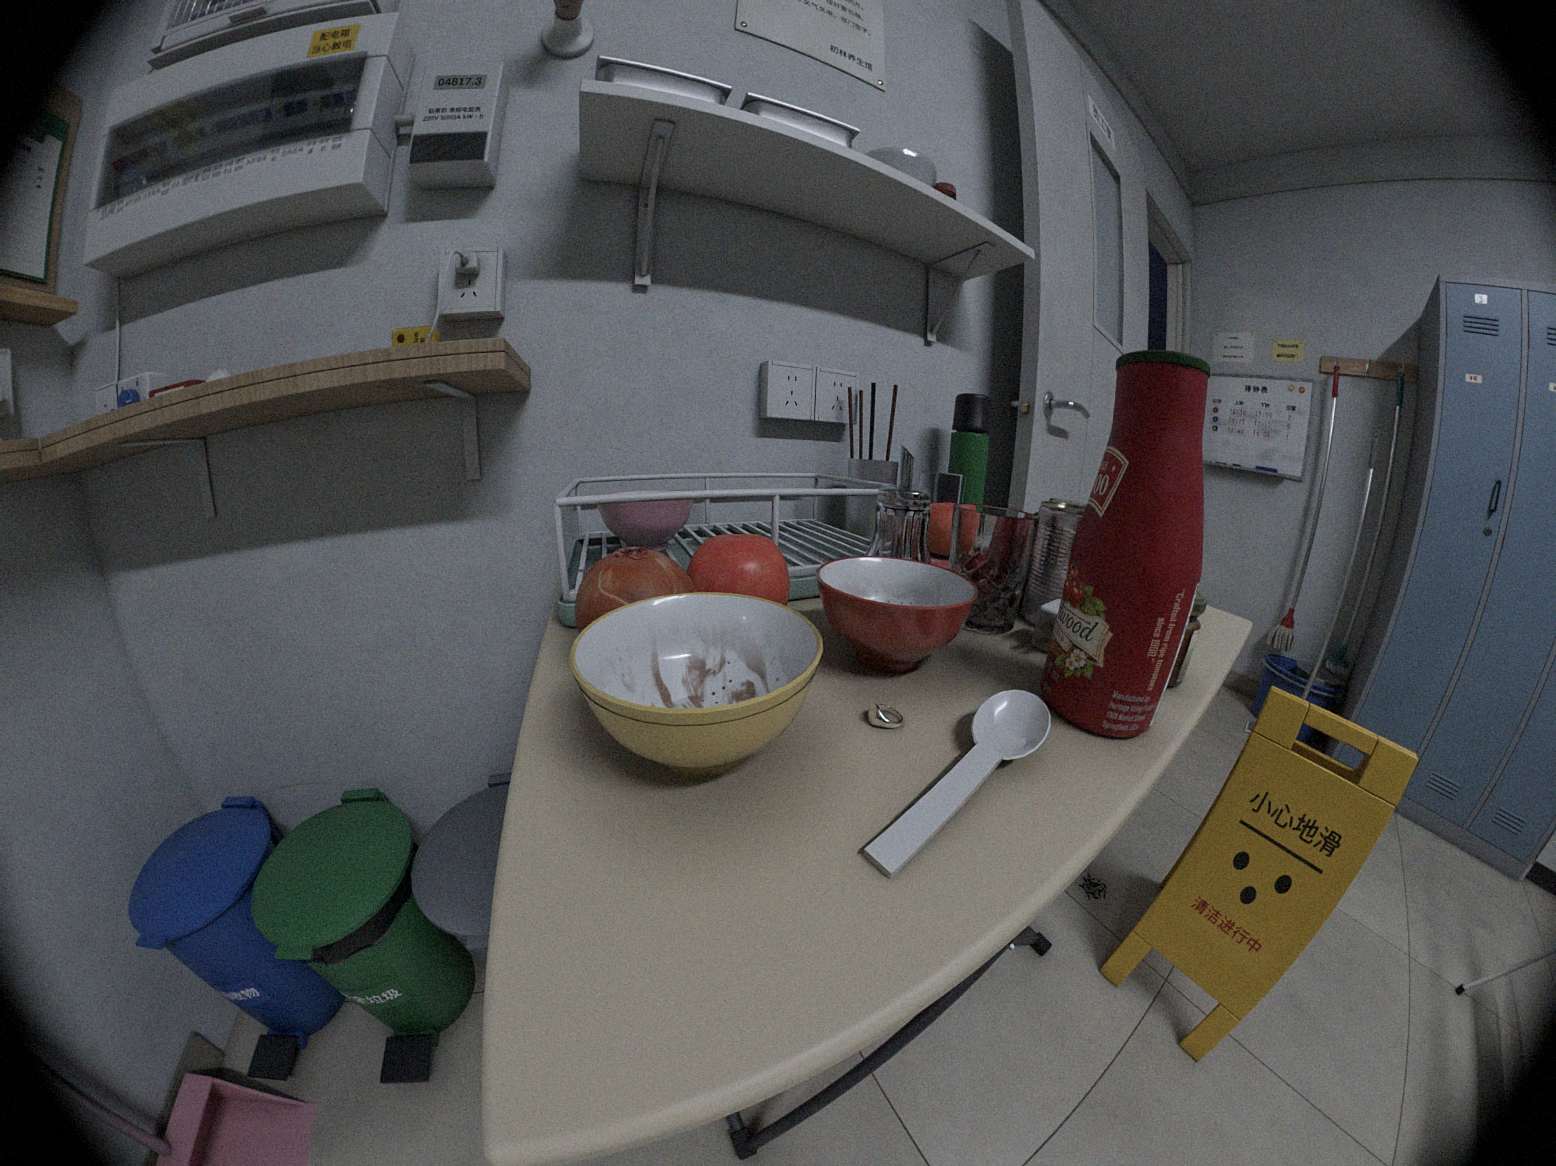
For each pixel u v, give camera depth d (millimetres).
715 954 101
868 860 136
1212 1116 217
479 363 322
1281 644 1145
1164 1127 240
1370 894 374
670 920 110
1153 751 177
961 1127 340
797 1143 341
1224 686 1456
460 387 384
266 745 387
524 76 319
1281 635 1143
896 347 706
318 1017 292
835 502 743
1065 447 814
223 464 287
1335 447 901
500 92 290
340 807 416
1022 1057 421
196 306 203
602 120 306
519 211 396
